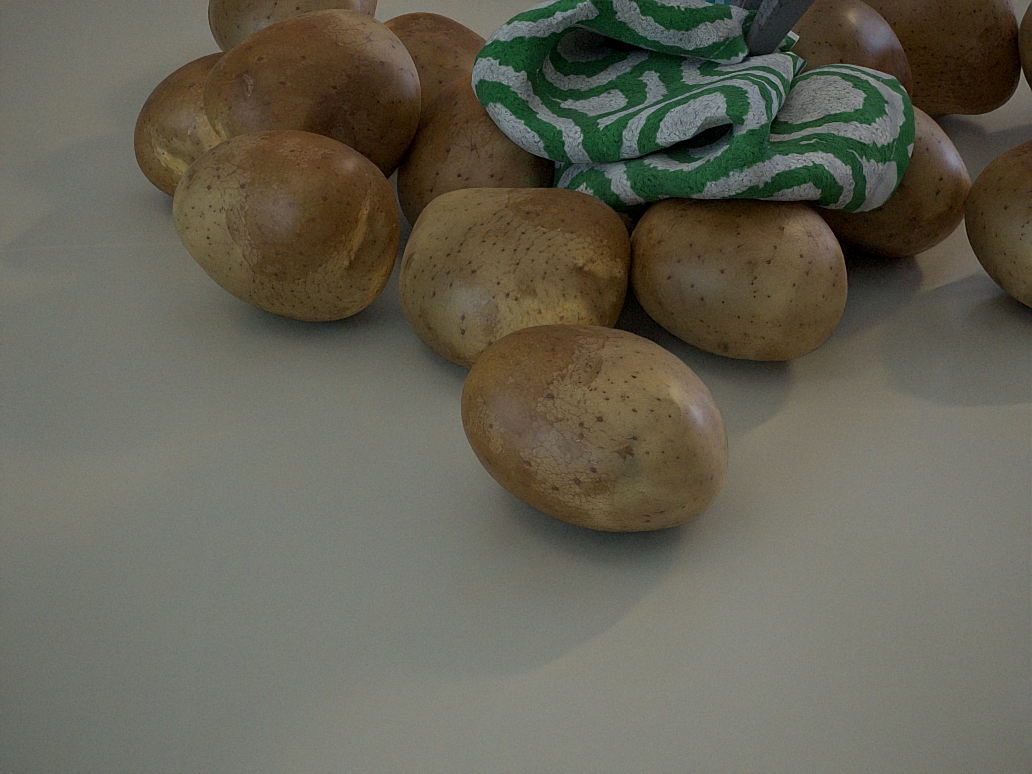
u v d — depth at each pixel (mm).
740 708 555
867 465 667
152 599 601
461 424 691
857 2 838
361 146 773
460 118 781
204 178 724
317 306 730
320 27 772
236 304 770
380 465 667
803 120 750
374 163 779
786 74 756
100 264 801
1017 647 580
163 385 715
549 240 695
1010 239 731
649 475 592
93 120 934
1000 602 599
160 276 791
